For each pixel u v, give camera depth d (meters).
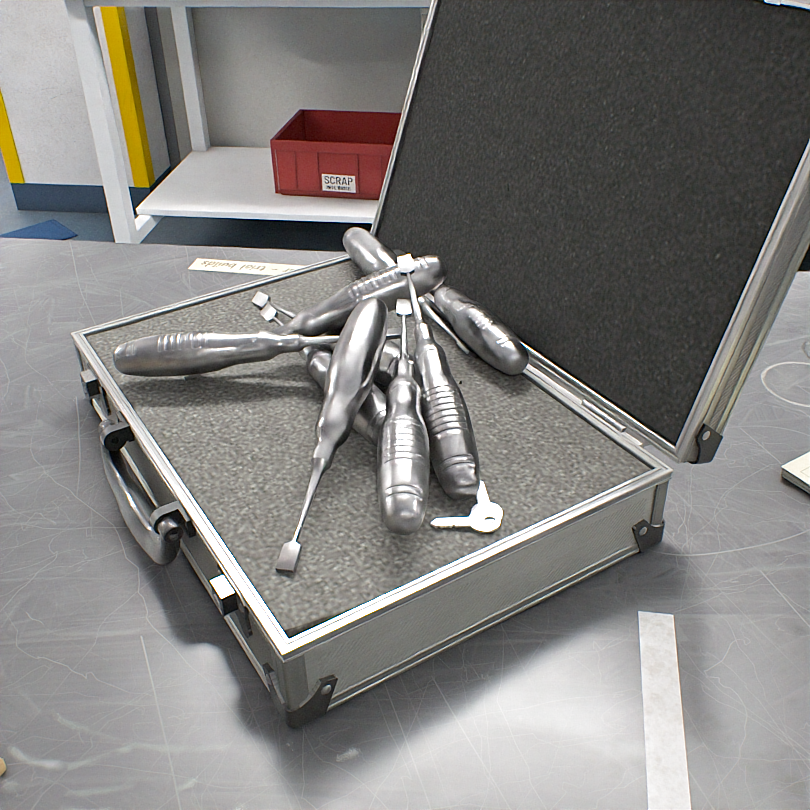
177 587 0.550
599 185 0.585
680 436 0.536
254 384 0.628
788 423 0.666
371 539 0.499
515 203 0.647
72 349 0.783
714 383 0.517
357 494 0.530
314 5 2.200
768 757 0.445
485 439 0.569
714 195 0.518
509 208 0.652
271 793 0.438
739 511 0.591
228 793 0.438
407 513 0.470
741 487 0.610
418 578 0.474
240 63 3.072
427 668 0.495
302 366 0.645
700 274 0.526
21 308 0.846
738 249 0.506
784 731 0.457
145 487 0.621
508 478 0.537
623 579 0.545
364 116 2.919
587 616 0.522
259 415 0.597
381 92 3.052
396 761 0.450
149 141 3.130
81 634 0.522
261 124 3.178
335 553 0.490
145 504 0.565
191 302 0.724
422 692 0.483
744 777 0.437
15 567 0.568
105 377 0.639
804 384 0.707
